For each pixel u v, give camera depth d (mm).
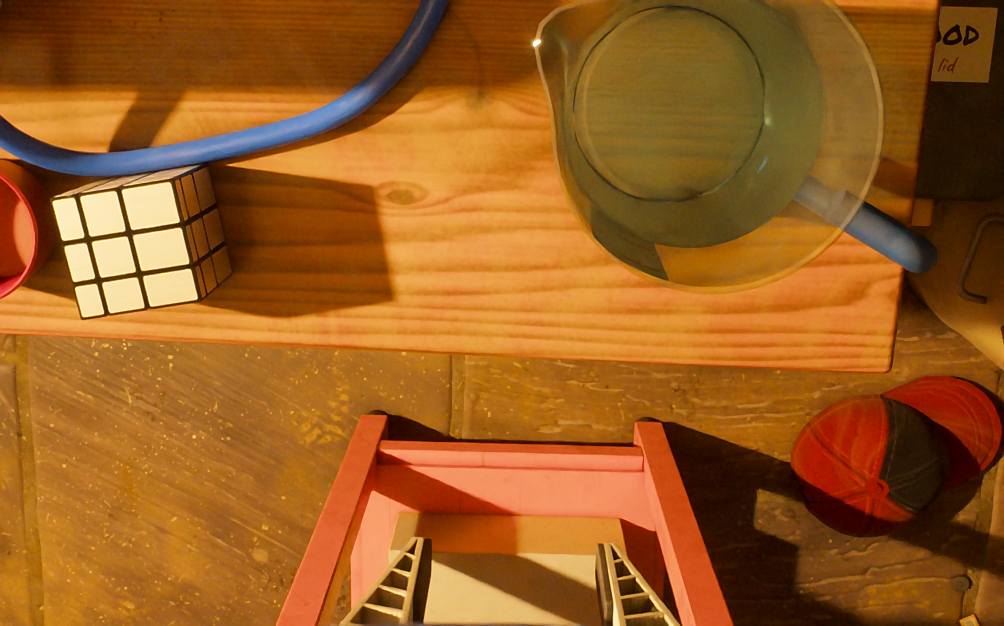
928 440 1368
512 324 563
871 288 556
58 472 1472
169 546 1495
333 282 559
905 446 1355
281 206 550
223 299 562
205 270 515
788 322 561
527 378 1431
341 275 558
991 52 917
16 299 564
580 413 1441
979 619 1503
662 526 1141
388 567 275
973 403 1410
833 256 552
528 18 526
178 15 529
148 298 503
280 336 566
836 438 1384
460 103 537
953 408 1410
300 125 528
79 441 1461
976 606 1501
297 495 1474
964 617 1507
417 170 545
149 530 1490
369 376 1433
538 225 550
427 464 1315
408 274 557
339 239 554
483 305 561
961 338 1409
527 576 1222
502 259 555
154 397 1444
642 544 1321
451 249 554
